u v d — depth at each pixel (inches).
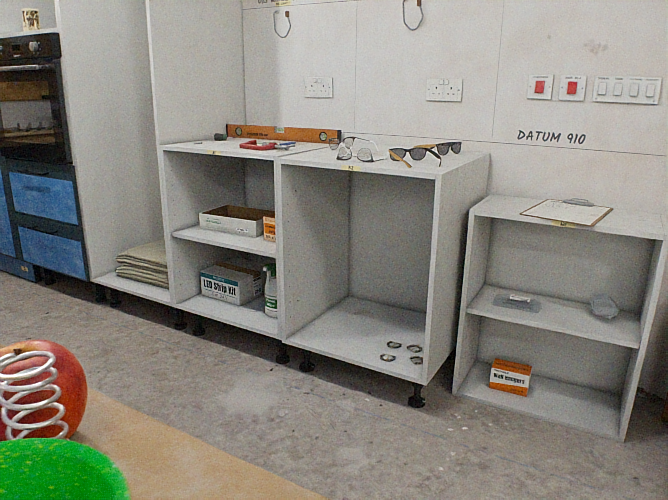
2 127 102.61
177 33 82.24
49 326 96.71
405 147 83.31
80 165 96.14
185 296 93.07
